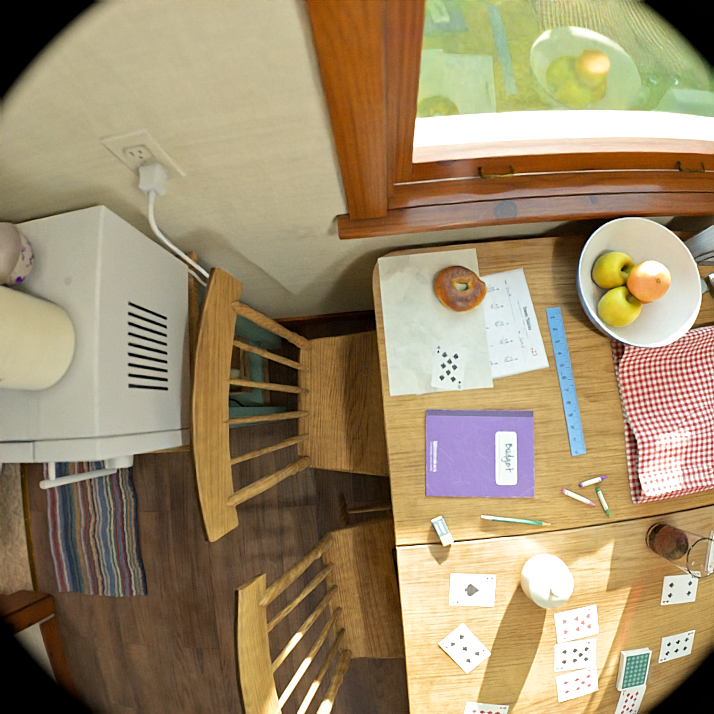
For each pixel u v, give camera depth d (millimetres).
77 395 495
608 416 769
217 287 690
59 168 497
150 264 649
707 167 698
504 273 815
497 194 726
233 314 749
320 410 1105
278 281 1083
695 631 700
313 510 1509
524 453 766
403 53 441
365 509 1328
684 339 726
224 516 676
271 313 1416
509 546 749
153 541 1524
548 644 720
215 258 887
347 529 1064
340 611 1022
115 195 589
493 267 818
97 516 1541
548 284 808
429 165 684
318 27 332
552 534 747
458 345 802
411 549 758
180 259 809
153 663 1460
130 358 576
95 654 1473
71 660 1472
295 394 1567
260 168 573
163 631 1476
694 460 720
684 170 680
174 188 596
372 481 1511
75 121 418
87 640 1482
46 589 1518
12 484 1584
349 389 1108
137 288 607
